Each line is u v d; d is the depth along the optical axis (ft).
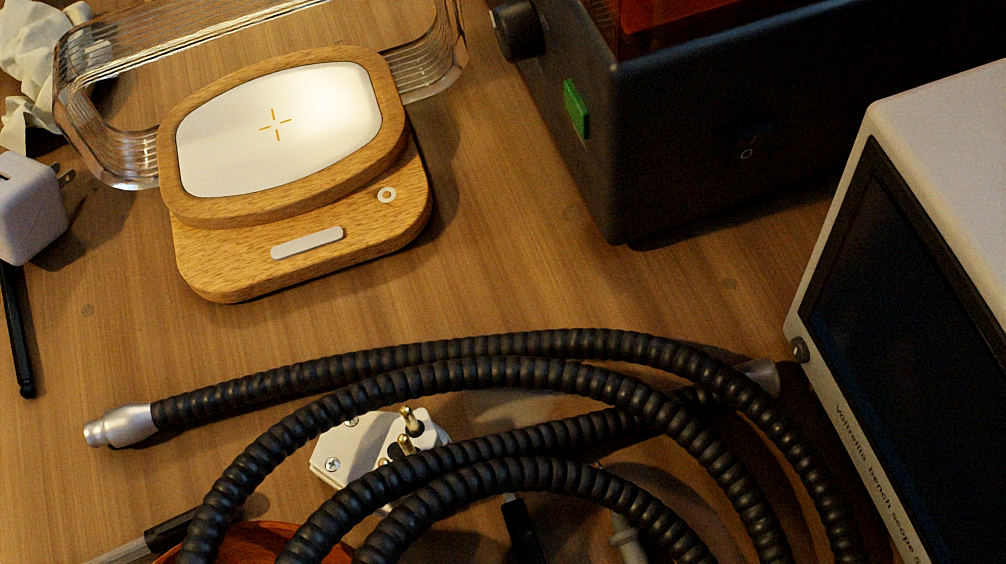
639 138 1.079
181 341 1.314
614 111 1.026
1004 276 0.693
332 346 1.288
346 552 0.961
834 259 0.958
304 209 1.345
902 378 0.885
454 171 1.425
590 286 1.300
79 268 1.399
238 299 1.322
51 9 1.637
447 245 1.356
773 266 1.289
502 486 1.017
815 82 1.106
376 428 1.157
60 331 1.342
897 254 0.818
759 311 1.255
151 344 1.316
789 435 1.071
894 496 1.004
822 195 1.342
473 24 1.586
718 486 1.136
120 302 1.359
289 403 1.248
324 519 0.917
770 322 1.245
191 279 1.313
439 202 1.397
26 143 1.555
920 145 0.765
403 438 1.024
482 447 1.056
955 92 0.792
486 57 1.543
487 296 1.307
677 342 1.148
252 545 1.012
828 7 0.997
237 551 1.015
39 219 1.359
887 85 1.170
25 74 1.601
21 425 1.264
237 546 1.009
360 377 1.229
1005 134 0.763
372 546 0.920
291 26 1.630
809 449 1.064
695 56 0.986
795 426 1.076
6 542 1.171
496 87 1.506
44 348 1.329
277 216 1.340
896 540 1.033
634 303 1.280
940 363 0.800
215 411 1.215
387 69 1.439
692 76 1.012
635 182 1.158
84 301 1.366
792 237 1.310
